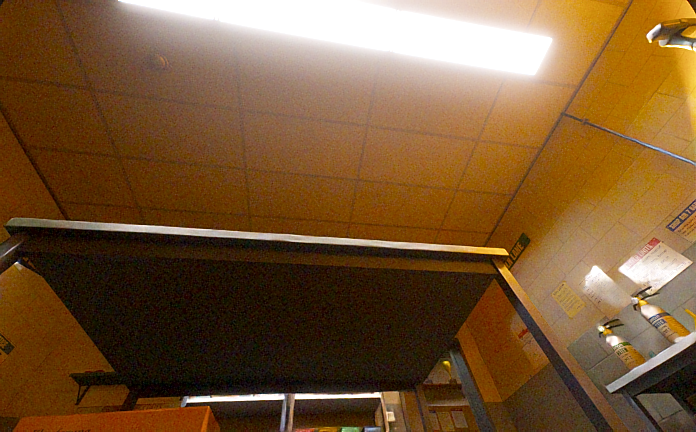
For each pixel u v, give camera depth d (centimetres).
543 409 281.9
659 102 205.8
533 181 312.3
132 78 236.9
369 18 191.3
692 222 183.4
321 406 285.2
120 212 315.3
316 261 89.2
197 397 264.5
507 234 347.5
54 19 211.1
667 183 197.8
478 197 338.6
